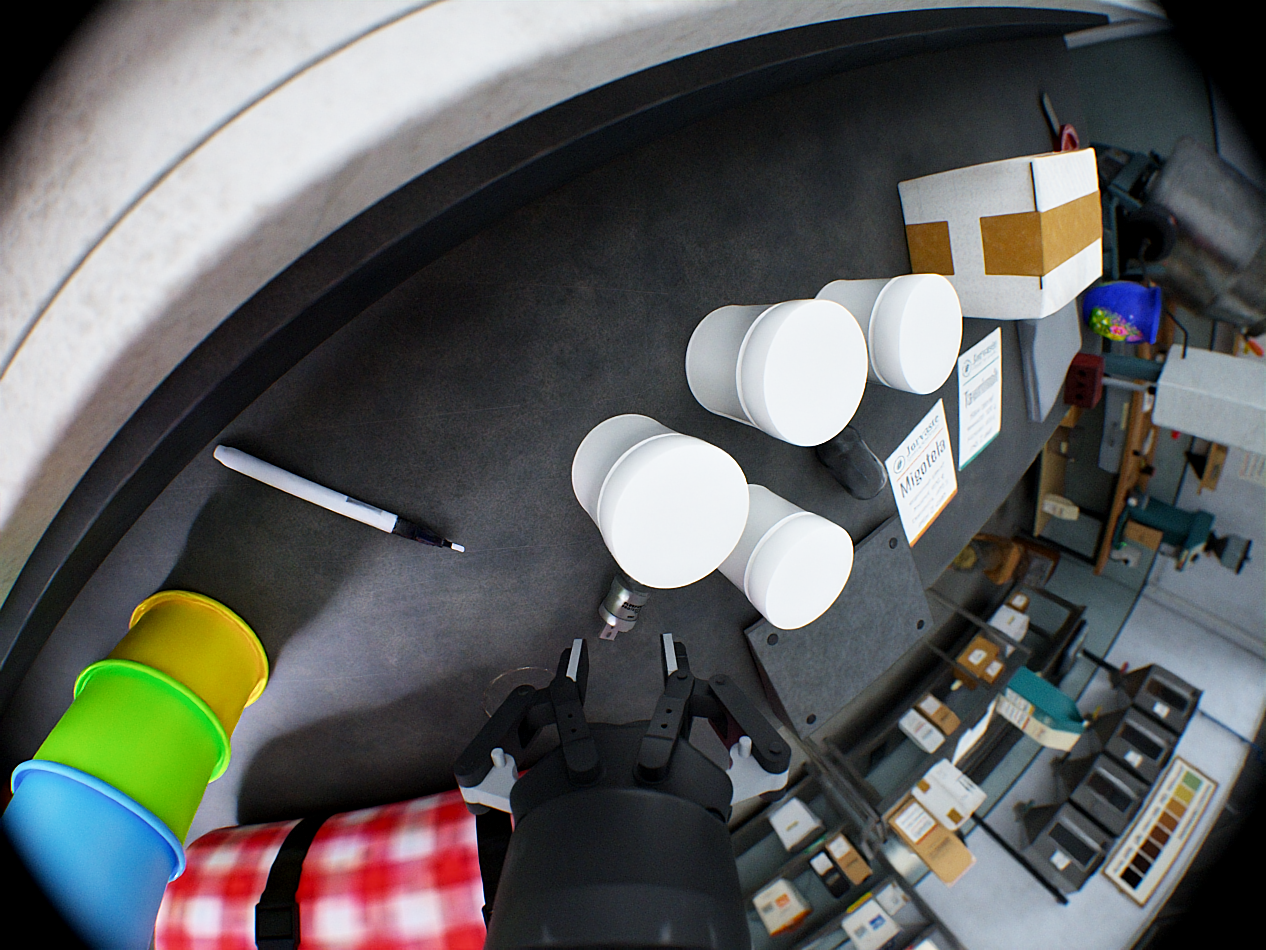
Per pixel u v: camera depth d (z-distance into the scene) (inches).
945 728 86.06
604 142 6.43
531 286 8.77
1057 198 7.96
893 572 15.76
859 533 15.88
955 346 9.77
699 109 7.26
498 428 9.54
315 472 8.28
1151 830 46.88
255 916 5.85
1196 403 20.25
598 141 6.17
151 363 2.64
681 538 8.27
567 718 6.46
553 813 4.07
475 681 11.55
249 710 9.15
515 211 8.02
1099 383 19.29
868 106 10.02
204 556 7.71
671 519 8.03
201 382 4.59
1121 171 24.84
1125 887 42.52
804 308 7.61
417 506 9.40
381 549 9.38
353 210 3.26
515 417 9.60
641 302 9.78
